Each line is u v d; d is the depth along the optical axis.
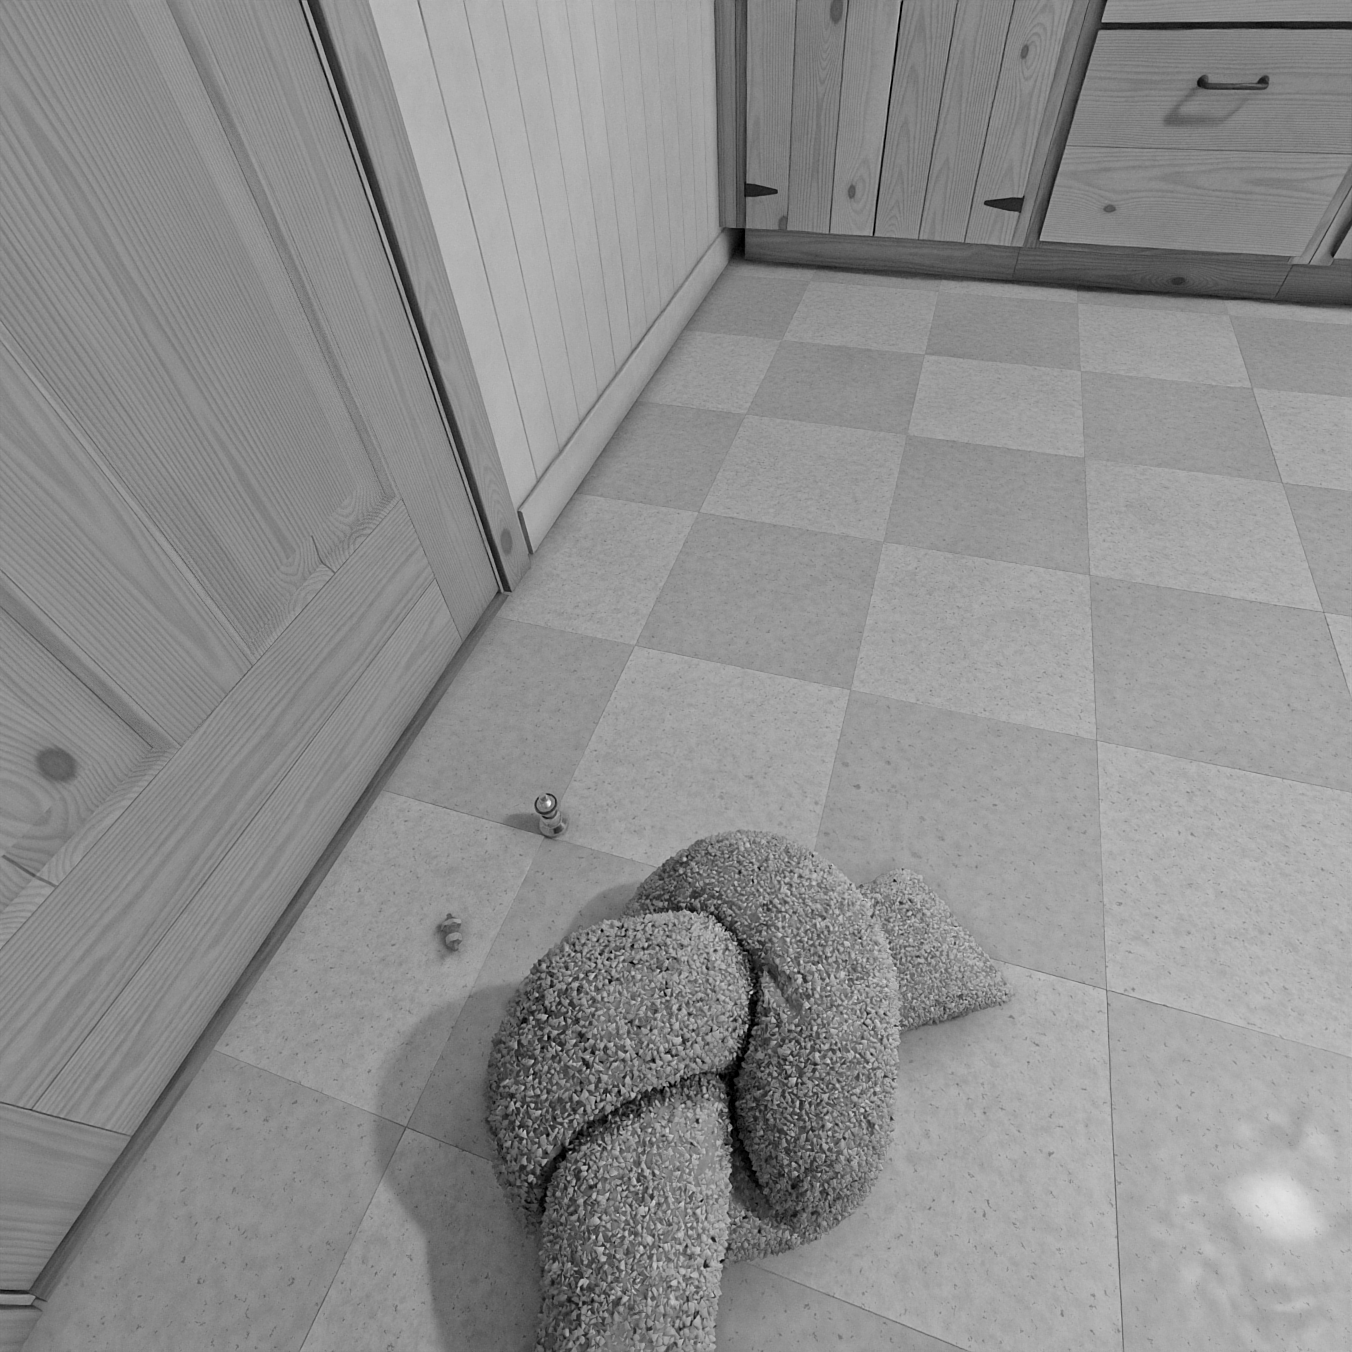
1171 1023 0.699
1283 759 0.878
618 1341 0.466
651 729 0.950
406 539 0.880
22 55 0.444
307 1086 0.698
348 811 0.873
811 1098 0.520
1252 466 1.244
